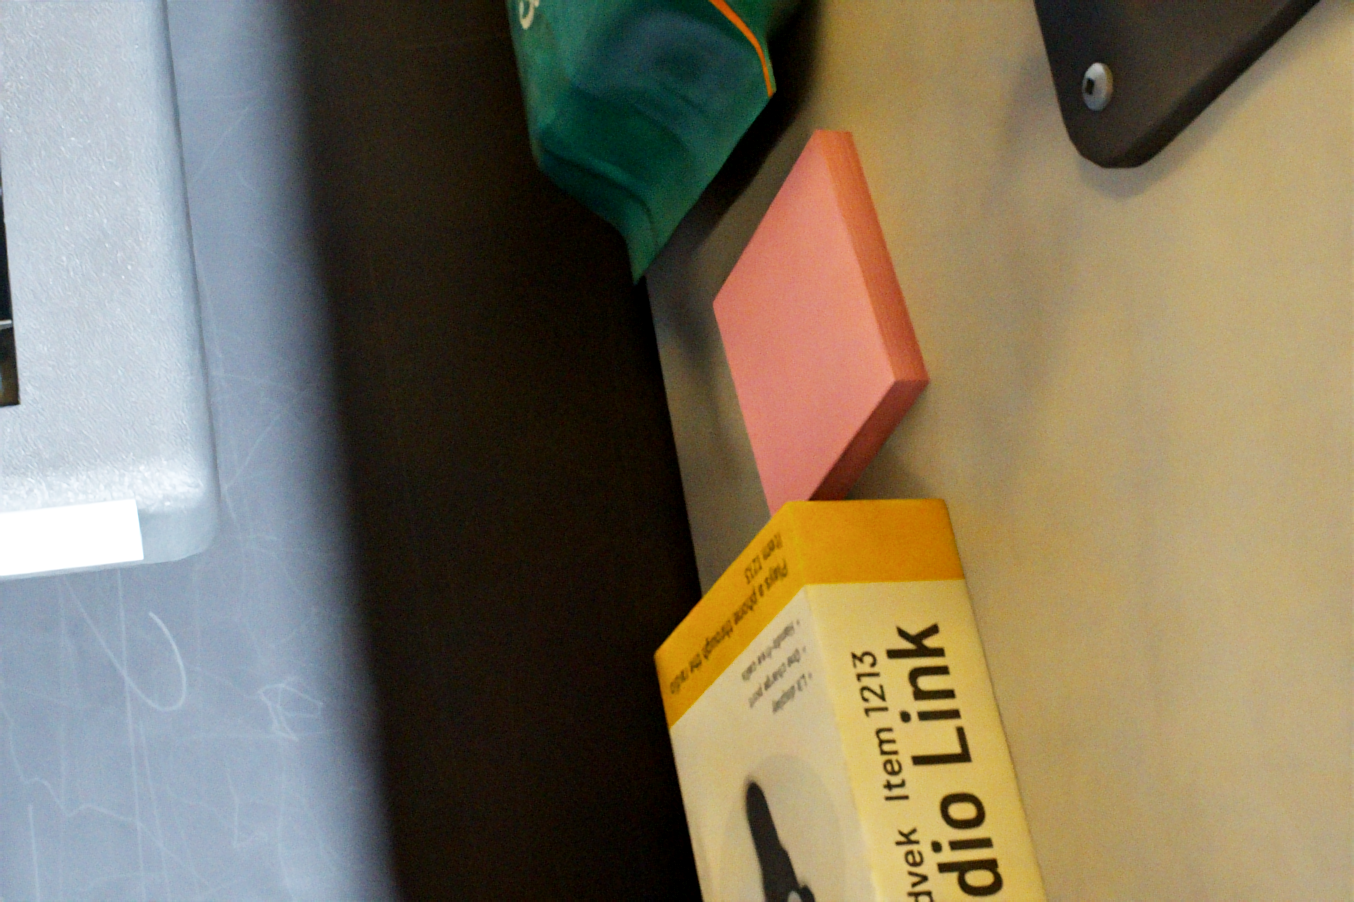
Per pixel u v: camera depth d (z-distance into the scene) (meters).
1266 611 0.510
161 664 0.716
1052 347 0.581
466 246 0.791
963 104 0.616
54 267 0.320
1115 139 0.543
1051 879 0.583
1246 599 0.516
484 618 0.745
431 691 0.733
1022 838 0.589
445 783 0.723
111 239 0.322
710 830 0.650
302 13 0.808
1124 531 0.555
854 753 0.584
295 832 0.707
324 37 0.806
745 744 0.631
